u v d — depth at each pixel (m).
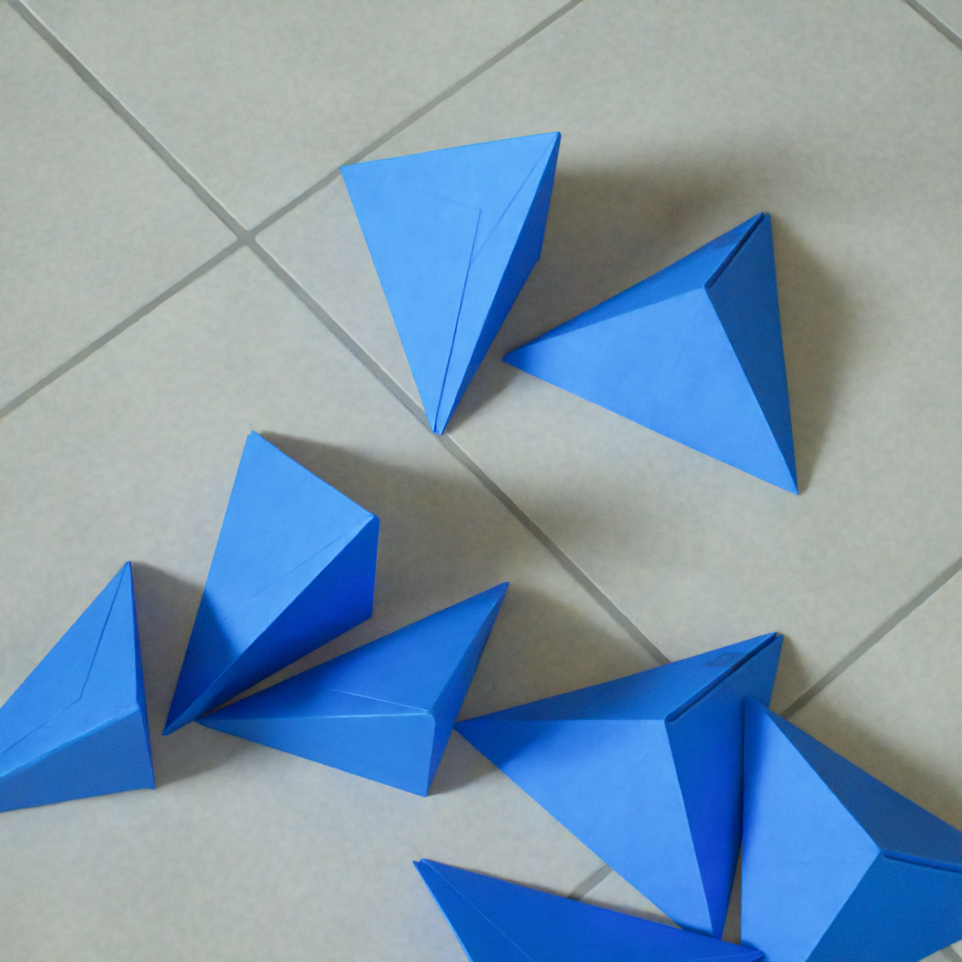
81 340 1.129
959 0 1.224
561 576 1.085
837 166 1.180
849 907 0.978
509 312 1.141
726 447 1.107
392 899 1.021
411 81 1.195
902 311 1.147
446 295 1.109
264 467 1.079
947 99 1.199
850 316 1.145
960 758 1.054
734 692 1.038
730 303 1.098
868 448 1.116
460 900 0.998
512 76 1.197
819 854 0.991
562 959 0.962
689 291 1.084
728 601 1.082
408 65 1.198
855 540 1.097
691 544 1.093
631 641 1.073
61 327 1.131
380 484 1.102
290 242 1.154
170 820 1.033
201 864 1.025
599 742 1.014
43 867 1.022
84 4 1.209
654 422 1.114
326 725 0.997
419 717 0.952
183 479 1.100
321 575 0.999
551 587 1.083
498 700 1.059
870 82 1.202
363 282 1.146
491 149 1.092
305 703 1.014
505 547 1.090
